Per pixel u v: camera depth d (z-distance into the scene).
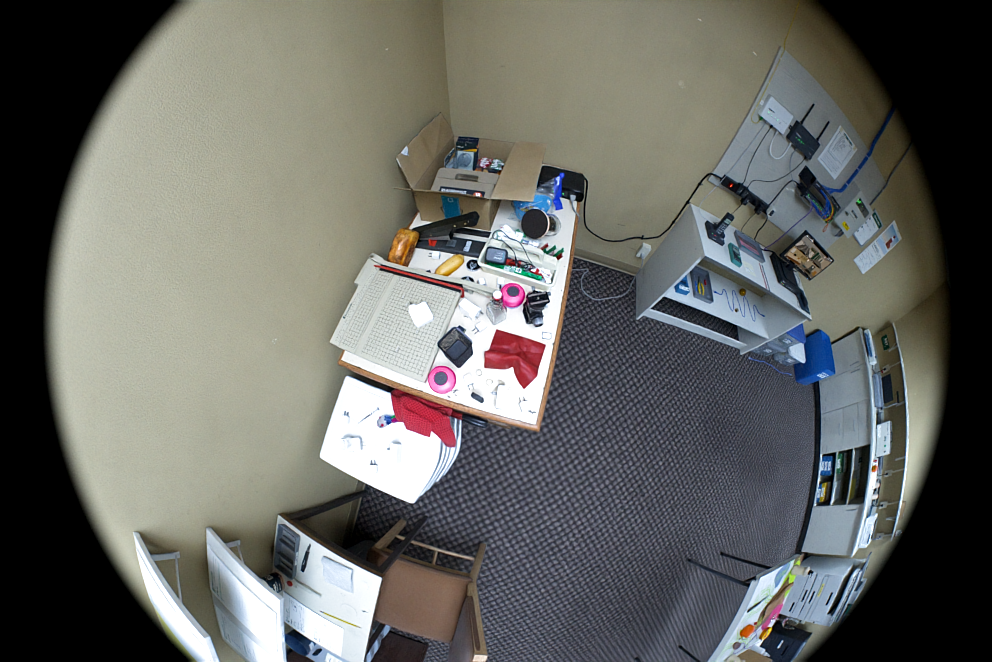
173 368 0.235
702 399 1.491
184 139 0.135
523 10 0.540
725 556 0.943
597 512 1.219
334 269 0.754
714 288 1.452
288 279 0.564
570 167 1.267
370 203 0.829
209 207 0.263
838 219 0.498
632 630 0.775
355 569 0.500
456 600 0.656
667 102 0.732
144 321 0.157
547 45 0.682
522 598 0.978
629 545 1.109
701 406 1.471
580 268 1.884
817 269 0.767
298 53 0.255
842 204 0.430
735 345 1.635
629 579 0.996
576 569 1.061
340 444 0.761
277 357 0.573
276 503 0.545
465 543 1.138
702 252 1.016
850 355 0.957
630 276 1.879
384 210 0.933
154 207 0.131
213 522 0.259
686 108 0.711
